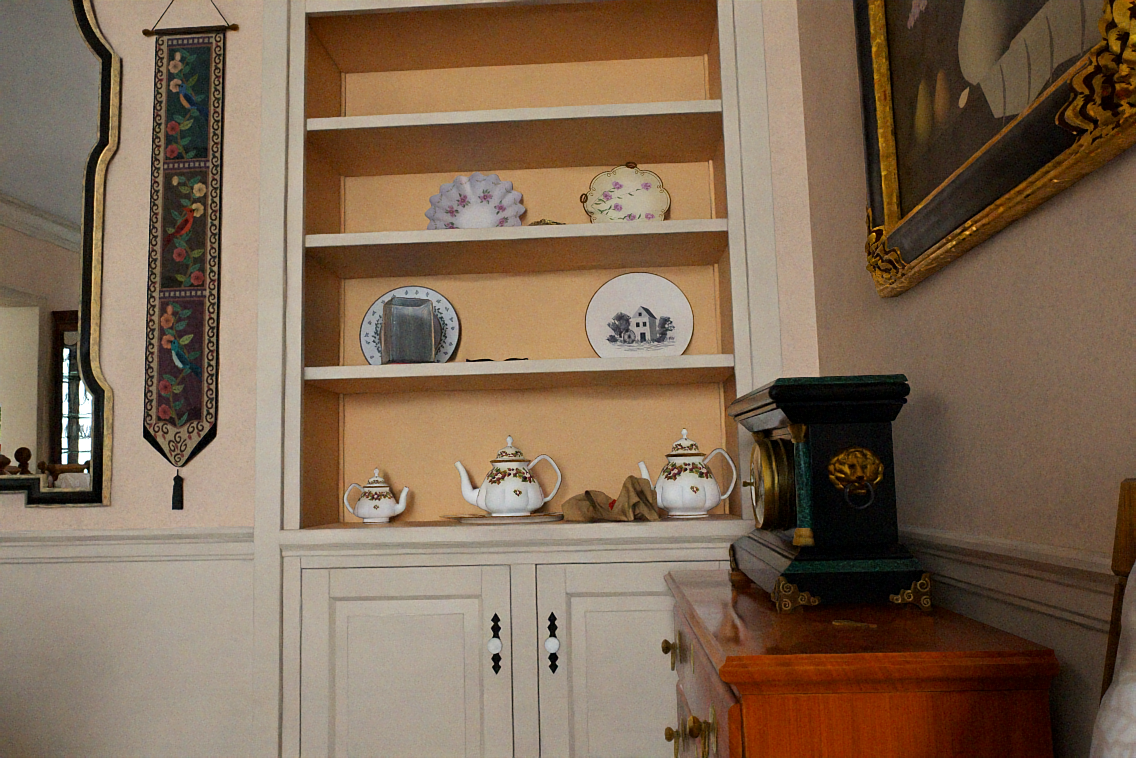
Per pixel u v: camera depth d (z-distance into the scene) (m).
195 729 1.814
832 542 1.126
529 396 2.178
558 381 2.048
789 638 0.909
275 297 1.879
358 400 2.200
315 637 1.811
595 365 1.867
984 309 1.024
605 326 2.164
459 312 2.212
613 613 1.786
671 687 1.763
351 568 1.824
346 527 1.884
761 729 0.834
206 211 1.928
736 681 0.822
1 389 1.905
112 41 2.001
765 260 1.831
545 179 2.239
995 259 0.990
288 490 1.848
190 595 1.846
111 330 1.922
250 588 1.841
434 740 1.776
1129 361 0.741
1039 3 0.842
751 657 0.827
